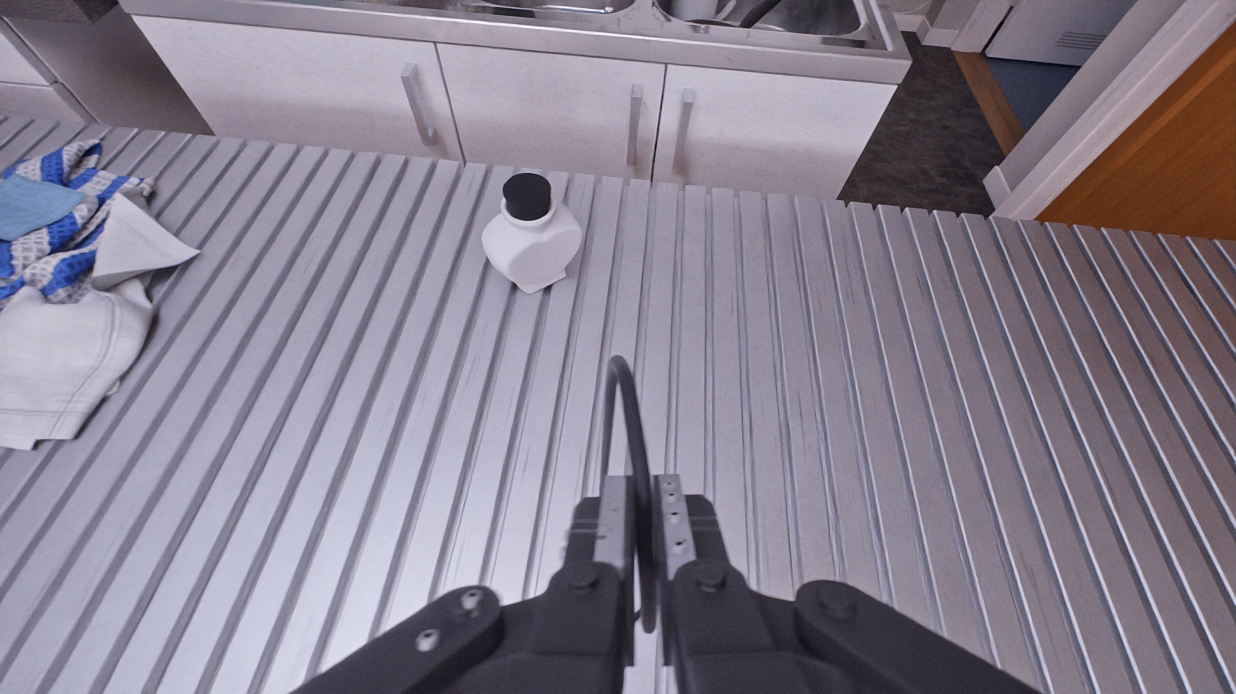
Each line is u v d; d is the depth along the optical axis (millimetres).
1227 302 591
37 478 430
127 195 552
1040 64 2355
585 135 755
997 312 566
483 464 445
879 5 696
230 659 362
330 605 383
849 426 481
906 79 2236
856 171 1887
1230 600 416
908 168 1909
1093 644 392
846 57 625
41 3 608
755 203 638
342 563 398
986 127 2071
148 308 504
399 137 786
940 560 420
